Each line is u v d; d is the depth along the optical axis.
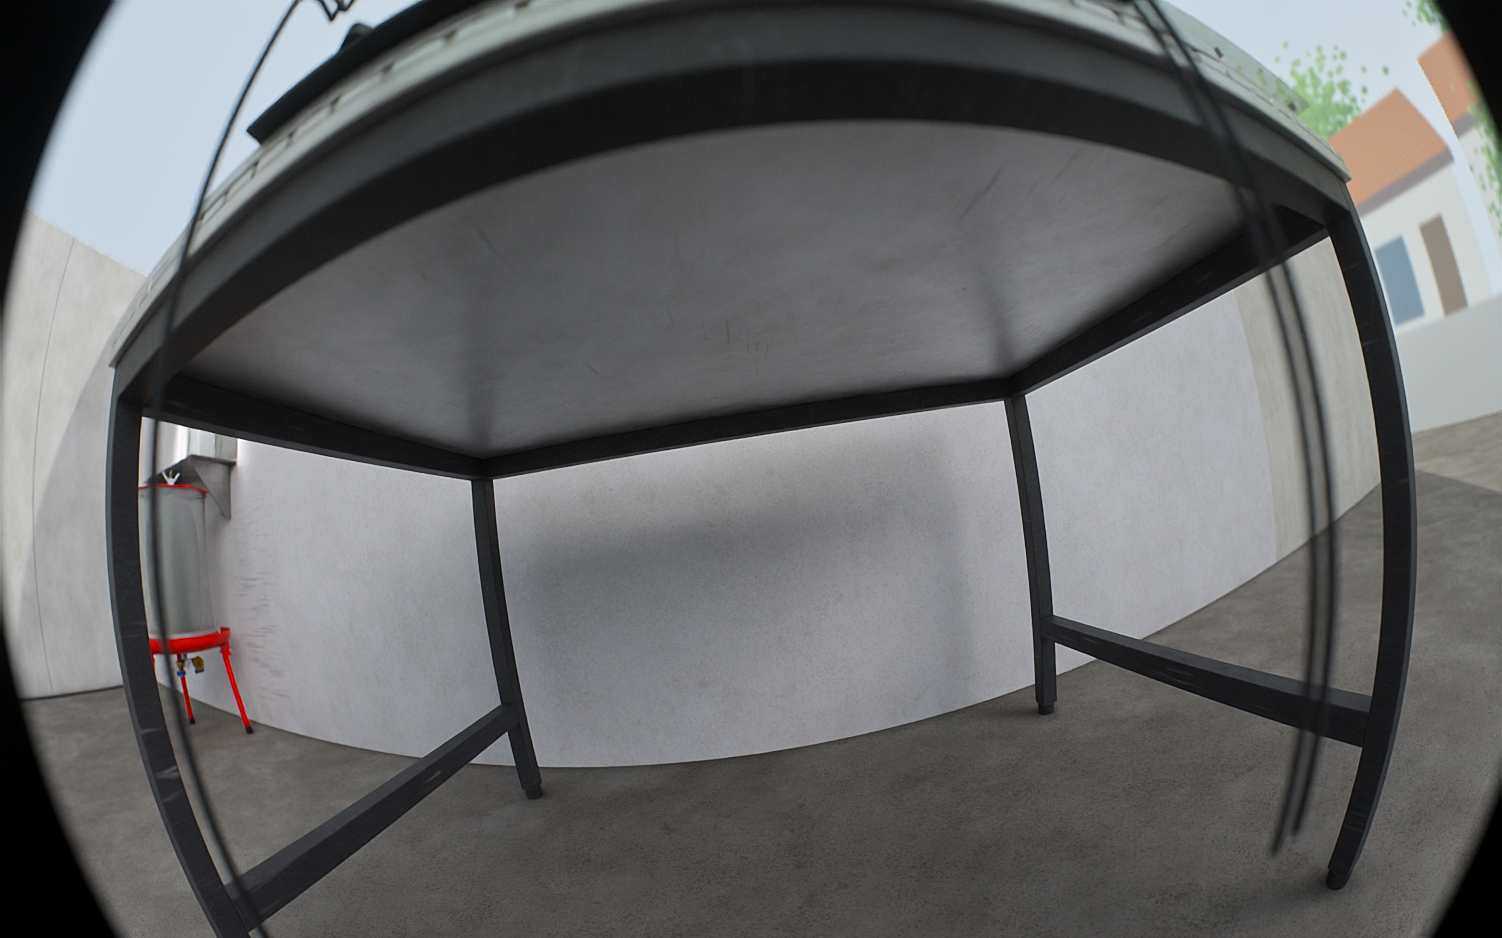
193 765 0.053
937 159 0.282
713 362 0.643
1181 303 0.476
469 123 0.149
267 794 0.587
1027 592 1.156
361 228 0.171
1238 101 0.168
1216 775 0.479
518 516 1.123
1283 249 0.081
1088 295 0.544
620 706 1.091
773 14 0.157
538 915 0.512
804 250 0.391
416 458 0.707
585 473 1.141
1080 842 0.508
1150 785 0.553
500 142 0.161
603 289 0.394
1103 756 0.698
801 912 0.532
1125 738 0.721
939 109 0.186
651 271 0.382
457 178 0.171
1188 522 1.196
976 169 0.293
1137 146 0.196
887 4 0.162
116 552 0.120
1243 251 0.349
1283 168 0.172
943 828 0.663
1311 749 0.070
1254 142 0.170
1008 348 0.769
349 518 1.095
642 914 0.541
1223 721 0.598
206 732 0.722
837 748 1.053
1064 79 0.161
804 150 0.266
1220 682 0.435
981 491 1.175
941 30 0.160
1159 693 0.821
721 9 0.157
